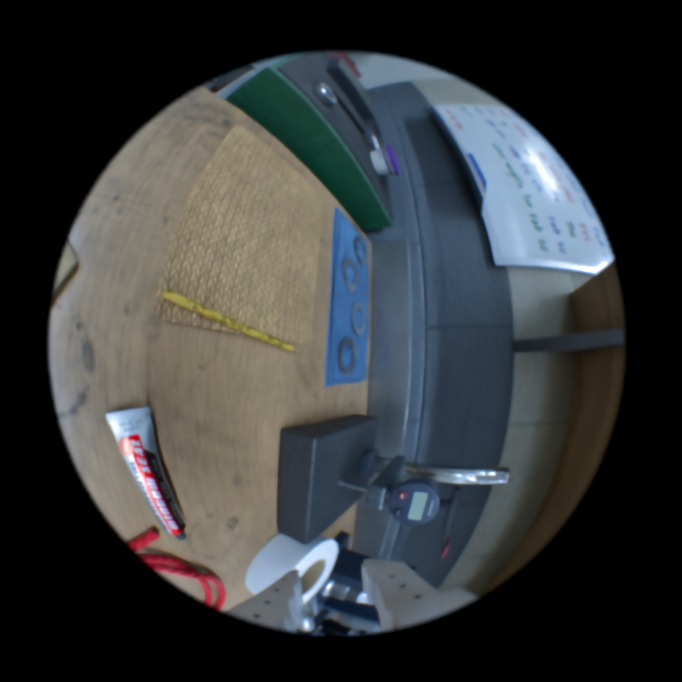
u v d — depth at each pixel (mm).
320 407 290
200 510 116
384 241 497
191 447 126
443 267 420
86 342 58
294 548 170
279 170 193
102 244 59
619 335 81
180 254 116
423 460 400
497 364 347
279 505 196
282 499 195
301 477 190
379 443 425
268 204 188
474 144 344
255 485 178
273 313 207
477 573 229
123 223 70
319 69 144
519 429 301
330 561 207
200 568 85
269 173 181
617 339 86
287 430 211
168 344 117
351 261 359
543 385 284
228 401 163
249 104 132
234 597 94
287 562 146
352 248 368
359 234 401
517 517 241
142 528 60
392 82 504
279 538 184
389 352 437
